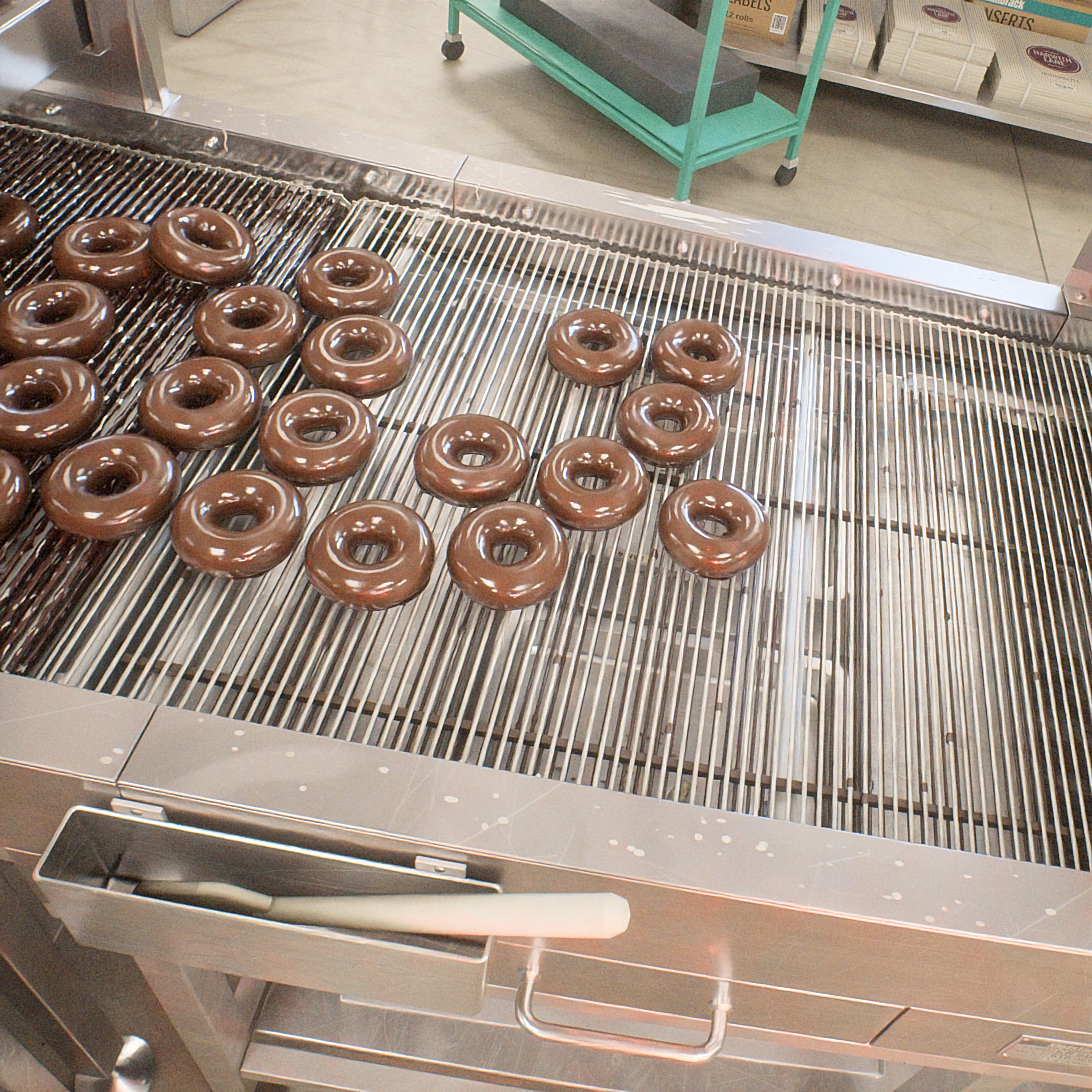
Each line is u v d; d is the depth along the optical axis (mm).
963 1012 710
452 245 1083
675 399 937
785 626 810
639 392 929
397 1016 1118
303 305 961
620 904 569
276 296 922
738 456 1188
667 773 802
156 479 755
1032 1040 736
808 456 974
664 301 1234
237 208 1055
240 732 616
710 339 1010
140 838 613
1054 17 3477
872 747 892
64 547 752
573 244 1131
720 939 654
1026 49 3354
